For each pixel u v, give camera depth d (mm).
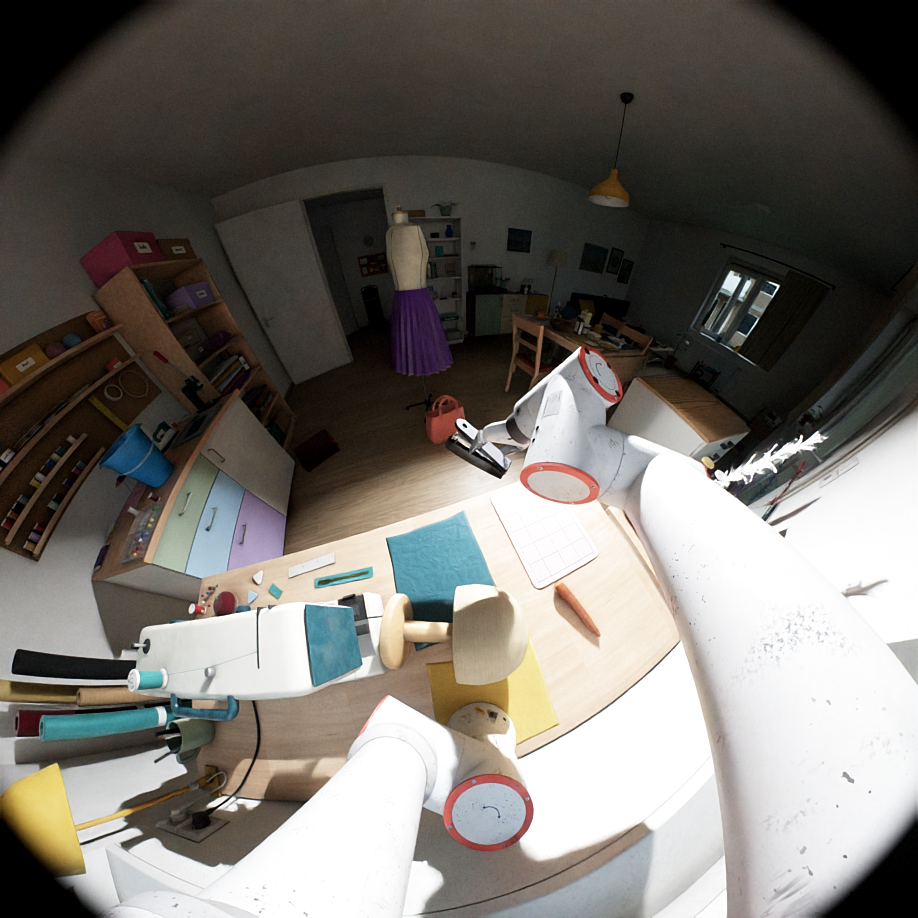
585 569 478
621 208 1908
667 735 143
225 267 1177
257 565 482
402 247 898
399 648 312
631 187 1260
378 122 598
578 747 215
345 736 259
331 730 263
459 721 271
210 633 154
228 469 862
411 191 1493
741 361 1910
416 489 1522
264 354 1995
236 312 1447
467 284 2683
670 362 2939
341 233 2573
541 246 2399
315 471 1651
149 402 626
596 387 188
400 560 512
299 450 1821
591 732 237
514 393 2250
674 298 2516
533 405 269
